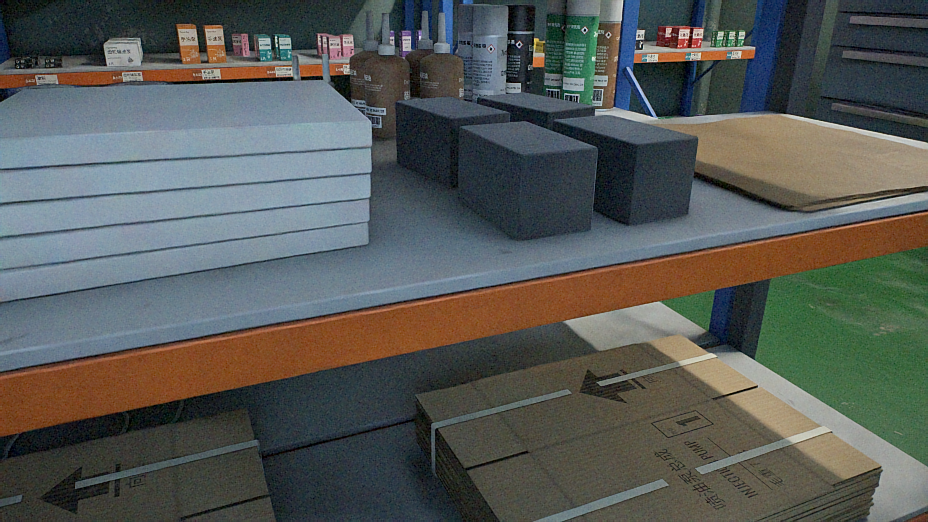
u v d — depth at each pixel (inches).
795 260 23.81
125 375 15.60
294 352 17.15
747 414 37.18
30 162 16.33
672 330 52.93
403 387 45.02
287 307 16.82
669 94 139.97
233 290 17.58
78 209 16.88
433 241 21.09
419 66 49.09
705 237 21.85
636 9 56.91
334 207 19.61
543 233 21.41
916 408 53.12
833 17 115.36
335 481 36.46
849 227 24.40
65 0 92.95
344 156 18.90
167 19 98.68
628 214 22.51
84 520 27.19
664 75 137.79
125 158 16.98
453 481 34.54
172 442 31.88
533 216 21.03
